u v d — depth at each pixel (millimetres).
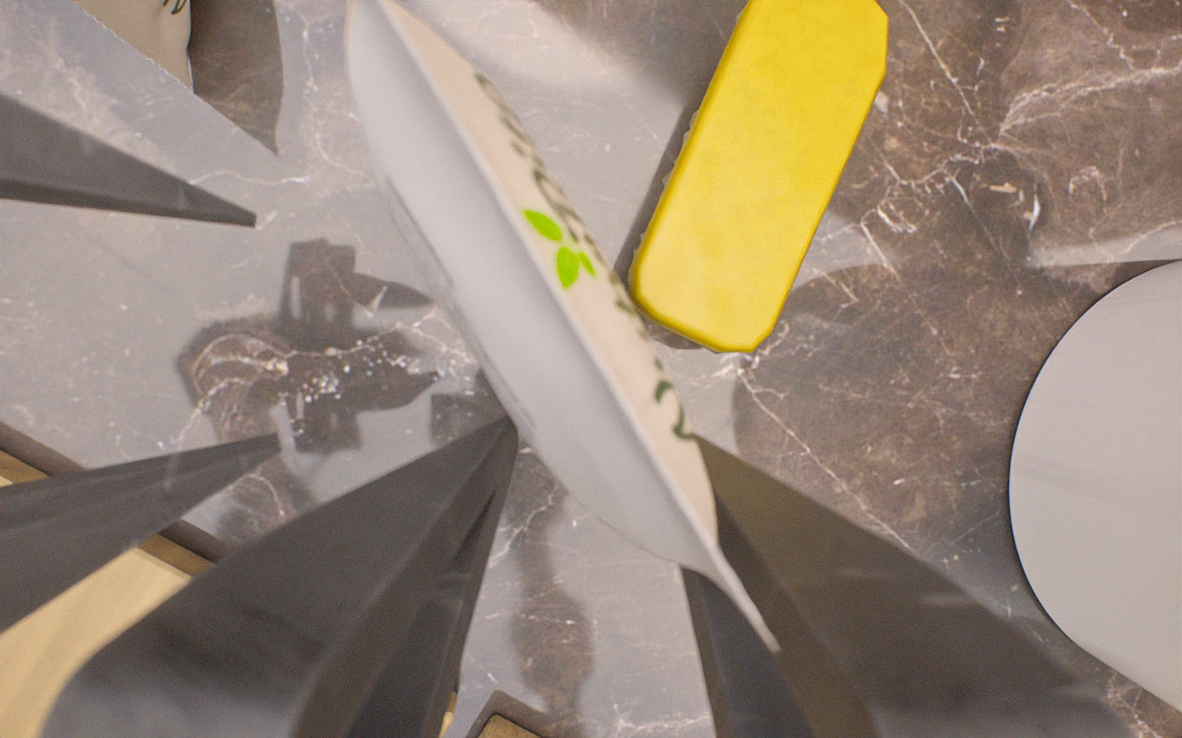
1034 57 248
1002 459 259
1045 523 240
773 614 59
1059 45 249
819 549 63
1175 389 198
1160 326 217
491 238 58
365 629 51
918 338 251
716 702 79
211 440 222
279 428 224
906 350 251
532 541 238
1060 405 239
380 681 76
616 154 231
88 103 209
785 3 197
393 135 61
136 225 214
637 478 63
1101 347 234
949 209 249
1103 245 258
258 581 54
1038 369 258
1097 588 221
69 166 78
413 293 226
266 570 56
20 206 209
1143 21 253
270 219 219
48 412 215
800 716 74
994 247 252
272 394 223
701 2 231
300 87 217
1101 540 215
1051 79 250
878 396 251
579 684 244
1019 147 250
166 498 91
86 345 215
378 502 71
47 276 212
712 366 242
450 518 74
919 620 51
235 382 221
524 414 75
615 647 245
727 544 73
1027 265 254
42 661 204
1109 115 254
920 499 256
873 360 249
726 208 199
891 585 56
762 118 199
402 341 227
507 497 236
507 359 69
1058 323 258
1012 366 257
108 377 216
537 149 228
